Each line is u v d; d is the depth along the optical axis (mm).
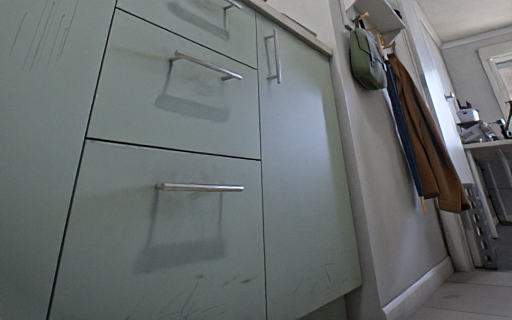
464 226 1689
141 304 444
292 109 959
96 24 547
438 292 1234
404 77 1696
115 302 419
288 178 824
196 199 582
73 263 399
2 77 411
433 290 1229
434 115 2003
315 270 778
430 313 1017
